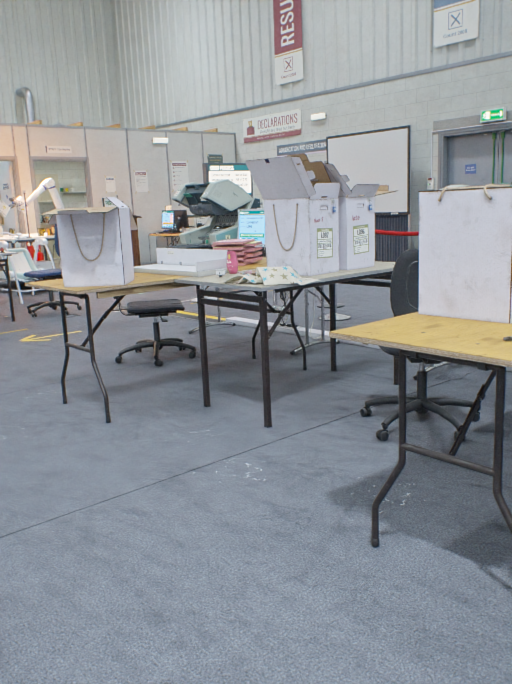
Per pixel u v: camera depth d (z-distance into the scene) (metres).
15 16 16.215
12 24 16.227
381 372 4.561
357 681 1.651
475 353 1.721
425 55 10.963
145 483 2.895
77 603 2.032
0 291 10.360
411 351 2.010
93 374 4.859
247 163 3.672
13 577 2.193
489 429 3.370
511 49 9.854
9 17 16.161
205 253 4.146
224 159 14.727
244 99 14.443
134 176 13.341
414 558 2.201
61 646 1.834
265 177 3.667
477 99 10.366
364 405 3.850
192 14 15.300
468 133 10.583
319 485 2.797
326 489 2.755
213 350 5.484
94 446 3.376
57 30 16.958
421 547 2.268
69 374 4.891
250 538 2.380
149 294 9.213
